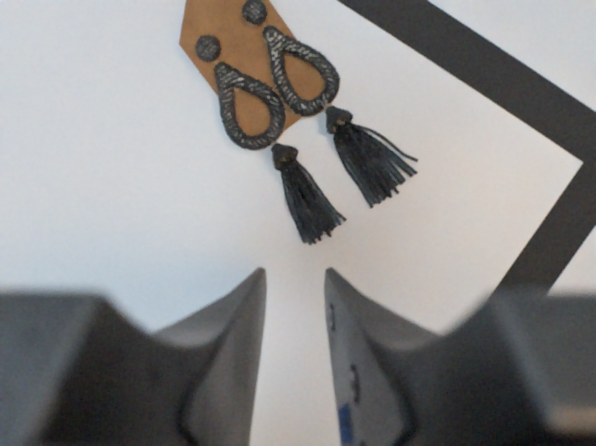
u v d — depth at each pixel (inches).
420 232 8.36
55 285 8.96
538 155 8.09
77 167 8.71
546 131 8.03
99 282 8.89
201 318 3.32
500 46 7.97
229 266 8.67
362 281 8.52
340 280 4.70
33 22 8.52
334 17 8.13
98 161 8.67
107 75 8.51
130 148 8.61
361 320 3.27
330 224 8.37
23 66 8.61
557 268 8.23
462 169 8.20
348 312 3.55
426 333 2.88
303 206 8.28
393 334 2.85
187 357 2.10
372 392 2.69
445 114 8.14
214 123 8.45
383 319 3.30
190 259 8.72
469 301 8.41
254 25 7.82
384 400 2.37
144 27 8.38
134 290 8.85
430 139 8.20
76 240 8.85
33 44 8.56
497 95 8.03
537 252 8.23
